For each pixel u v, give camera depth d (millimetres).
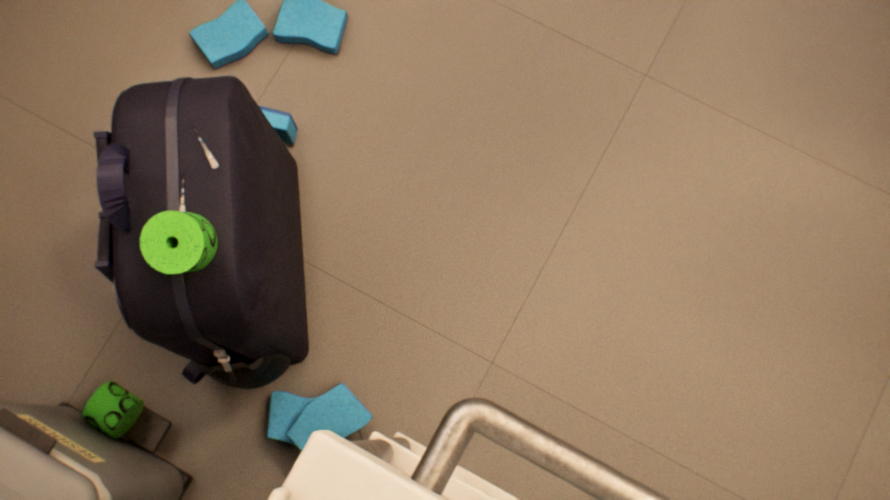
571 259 1236
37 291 1236
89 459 950
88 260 1245
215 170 863
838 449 1175
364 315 1223
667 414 1188
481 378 1202
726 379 1197
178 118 876
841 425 1182
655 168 1264
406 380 1202
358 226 1251
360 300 1227
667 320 1216
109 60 1311
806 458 1173
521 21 1316
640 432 1183
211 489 1174
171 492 1101
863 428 1181
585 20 1315
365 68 1303
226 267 846
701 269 1231
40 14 1329
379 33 1315
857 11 1313
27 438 879
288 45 1312
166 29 1321
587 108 1285
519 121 1282
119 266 847
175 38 1317
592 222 1248
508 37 1311
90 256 1246
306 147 1277
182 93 894
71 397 1203
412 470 721
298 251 1130
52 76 1306
